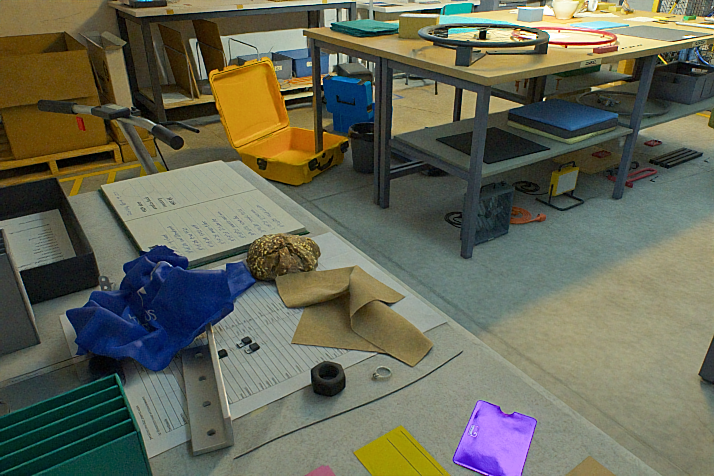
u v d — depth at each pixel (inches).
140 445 15.82
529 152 103.97
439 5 211.05
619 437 65.91
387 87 108.37
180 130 169.77
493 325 84.85
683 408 69.96
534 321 85.73
